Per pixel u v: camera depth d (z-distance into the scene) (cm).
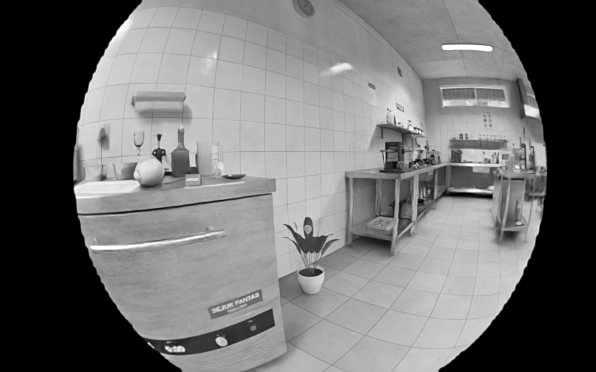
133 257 33.8
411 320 96.9
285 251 170.5
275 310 67.6
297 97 175.9
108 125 69.5
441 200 419.5
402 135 359.8
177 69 101.7
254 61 142.8
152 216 39.4
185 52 103.3
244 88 139.0
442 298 109.8
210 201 52.4
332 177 212.8
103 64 53.3
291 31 166.8
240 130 139.1
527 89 248.3
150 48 83.6
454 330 70.0
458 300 99.7
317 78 193.5
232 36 126.5
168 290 39.8
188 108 111.0
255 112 147.0
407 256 190.1
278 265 165.0
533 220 156.1
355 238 250.7
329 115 207.3
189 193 45.9
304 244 137.0
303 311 120.9
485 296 86.3
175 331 37.5
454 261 158.1
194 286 45.9
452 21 205.5
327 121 205.2
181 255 44.4
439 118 491.7
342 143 223.9
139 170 39.8
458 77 434.0
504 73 291.4
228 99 130.8
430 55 353.7
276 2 150.9
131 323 23.0
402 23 259.4
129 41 67.7
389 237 197.9
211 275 50.2
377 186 270.9
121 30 53.4
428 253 188.0
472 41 237.6
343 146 225.3
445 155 489.2
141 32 73.2
